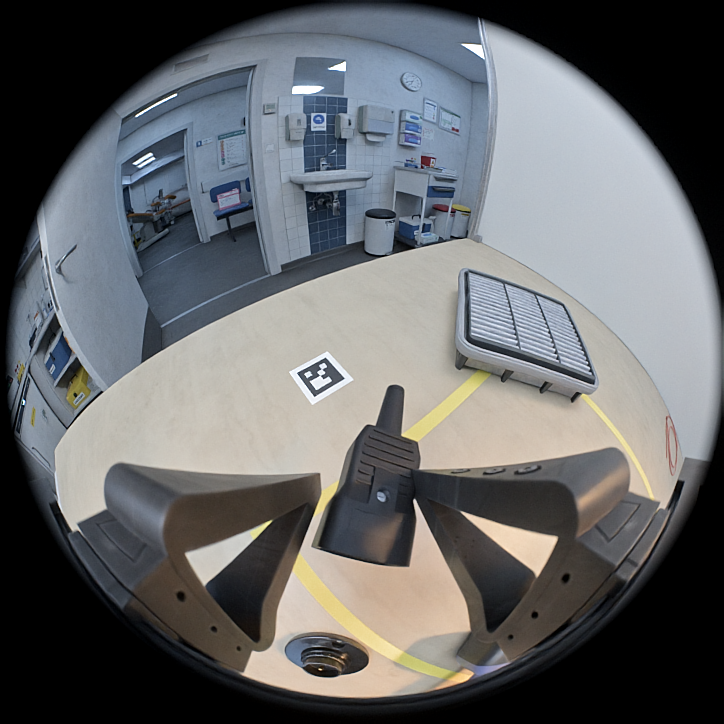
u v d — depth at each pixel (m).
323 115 1.109
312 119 1.099
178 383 0.228
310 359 0.260
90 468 0.116
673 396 0.154
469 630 0.075
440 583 0.116
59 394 0.476
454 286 0.378
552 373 0.196
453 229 2.657
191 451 0.177
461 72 0.883
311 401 0.224
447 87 1.179
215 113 1.299
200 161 1.804
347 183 1.342
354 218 2.016
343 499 0.070
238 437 0.193
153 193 3.977
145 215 2.858
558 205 0.330
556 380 0.198
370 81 0.953
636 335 0.277
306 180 1.238
